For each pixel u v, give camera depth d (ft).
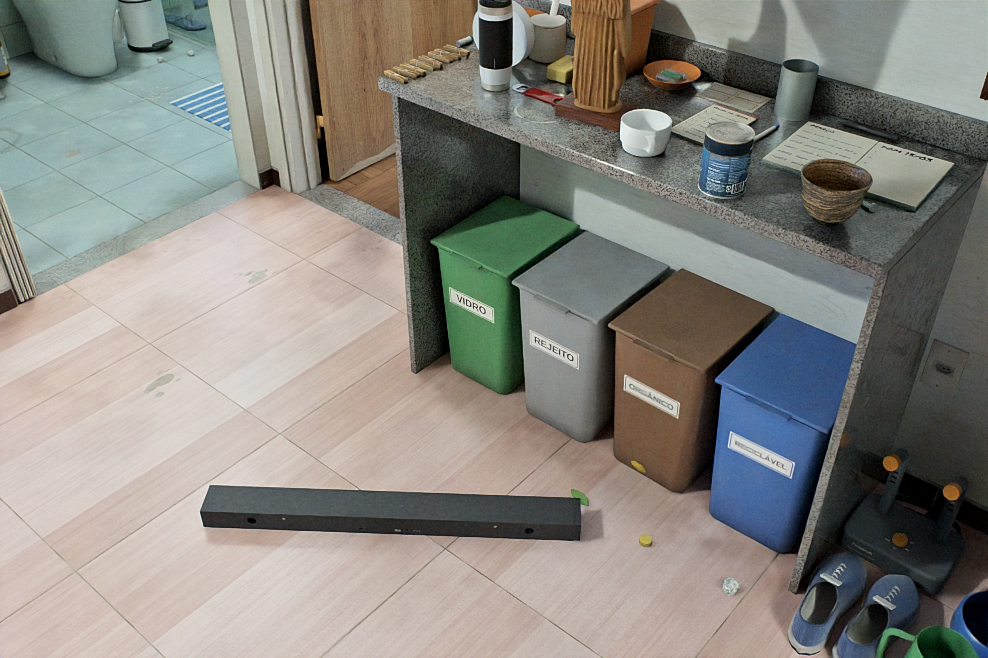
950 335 7.084
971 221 6.590
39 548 7.596
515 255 8.241
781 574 7.361
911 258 5.761
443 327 9.262
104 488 8.093
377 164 12.536
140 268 10.674
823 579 6.898
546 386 8.387
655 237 8.490
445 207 8.552
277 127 11.483
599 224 8.854
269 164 11.978
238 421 8.728
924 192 5.910
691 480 8.023
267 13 10.639
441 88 7.220
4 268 9.871
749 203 5.876
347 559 7.495
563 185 8.923
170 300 10.197
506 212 8.799
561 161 8.800
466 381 9.146
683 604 7.152
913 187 5.959
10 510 7.908
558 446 8.456
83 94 14.286
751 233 7.810
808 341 7.296
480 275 8.262
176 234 11.223
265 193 11.960
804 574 7.151
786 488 7.086
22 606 7.170
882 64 6.490
